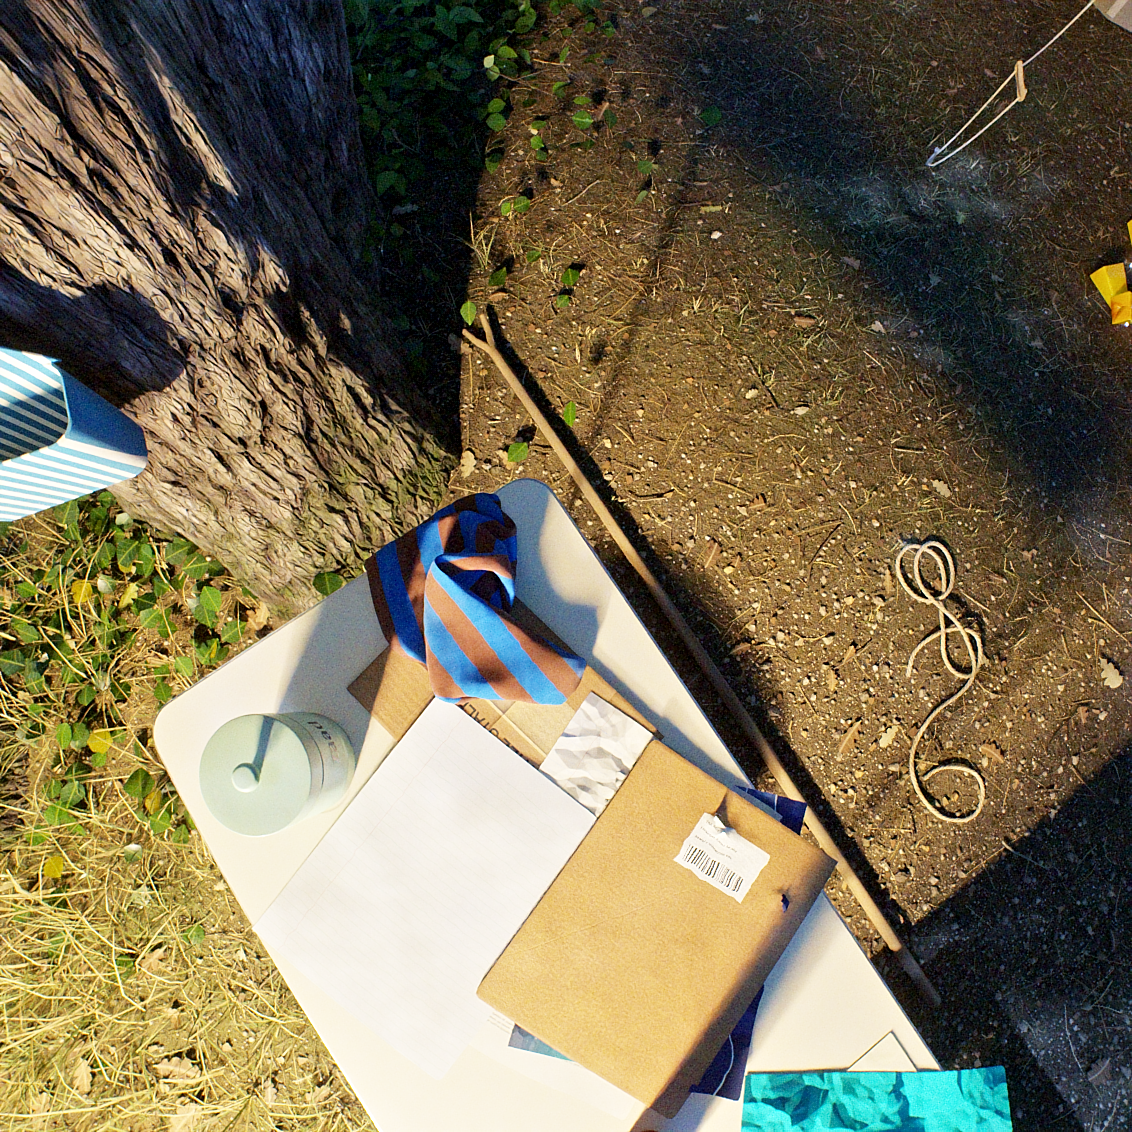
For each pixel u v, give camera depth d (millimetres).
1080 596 1349
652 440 1360
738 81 1636
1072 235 1608
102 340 508
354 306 953
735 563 1304
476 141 1476
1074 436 1449
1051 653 1319
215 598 1117
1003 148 1666
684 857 533
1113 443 1455
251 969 1018
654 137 1559
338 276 928
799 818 553
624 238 1473
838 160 1591
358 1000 492
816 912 534
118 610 1184
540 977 502
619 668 572
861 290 1491
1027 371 1482
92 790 1080
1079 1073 1123
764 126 1600
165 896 1039
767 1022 509
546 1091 486
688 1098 491
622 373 1389
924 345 1470
